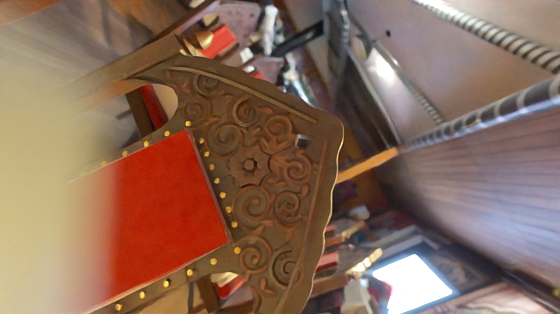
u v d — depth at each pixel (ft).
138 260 0.975
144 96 3.521
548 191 6.251
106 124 4.700
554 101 4.340
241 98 1.098
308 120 1.056
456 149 9.394
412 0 7.146
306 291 0.947
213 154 1.076
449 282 10.832
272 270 0.960
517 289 8.922
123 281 0.964
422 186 15.329
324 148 1.024
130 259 0.977
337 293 9.541
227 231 0.988
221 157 1.070
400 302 10.933
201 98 1.127
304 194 1.011
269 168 1.036
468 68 6.796
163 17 10.282
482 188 8.972
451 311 9.437
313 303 11.343
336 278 2.825
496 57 5.793
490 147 7.477
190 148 1.048
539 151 5.918
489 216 9.447
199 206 0.997
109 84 1.174
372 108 17.875
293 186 1.021
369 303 7.916
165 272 0.952
